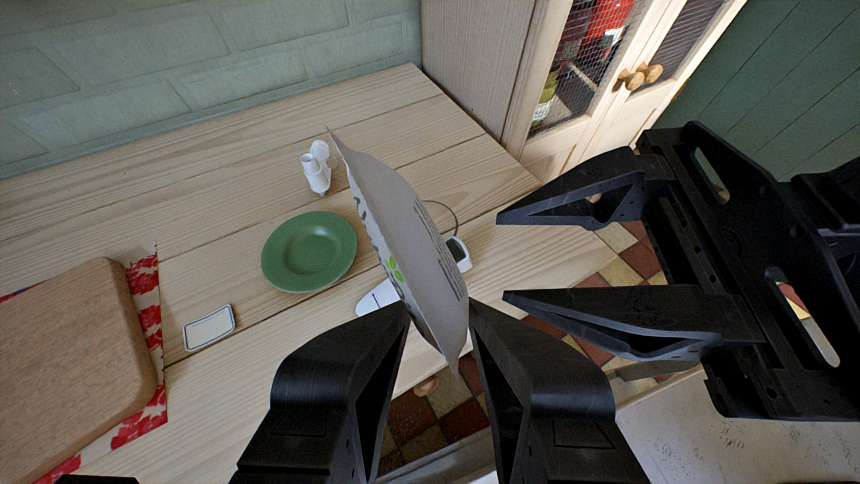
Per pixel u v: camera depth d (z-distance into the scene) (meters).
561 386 0.065
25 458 0.251
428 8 0.570
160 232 0.410
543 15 0.366
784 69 1.149
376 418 0.094
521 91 0.452
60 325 0.314
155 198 0.444
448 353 0.076
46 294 0.334
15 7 0.360
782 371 0.099
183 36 0.453
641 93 0.668
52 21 0.382
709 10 0.559
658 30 0.508
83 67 0.425
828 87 1.092
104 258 0.360
